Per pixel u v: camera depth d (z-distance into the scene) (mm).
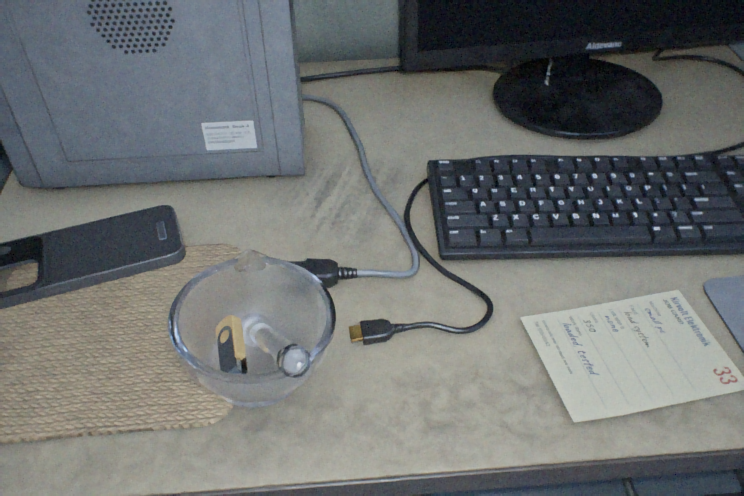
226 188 710
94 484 472
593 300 592
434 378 534
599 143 763
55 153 674
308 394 524
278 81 639
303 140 739
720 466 497
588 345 554
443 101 830
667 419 505
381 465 480
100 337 561
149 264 609
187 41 605
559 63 834
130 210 685
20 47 596
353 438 496
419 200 693
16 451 490
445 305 589
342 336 565
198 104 649
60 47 600
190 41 605
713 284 600
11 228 667
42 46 598
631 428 500
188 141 676
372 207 685
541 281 609
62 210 686
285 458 485
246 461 483
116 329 567
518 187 669
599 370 536
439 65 726
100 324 571
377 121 799
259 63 625
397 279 612
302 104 768
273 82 639
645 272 616
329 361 546
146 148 678
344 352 553
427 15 688
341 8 870
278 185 712
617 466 484
